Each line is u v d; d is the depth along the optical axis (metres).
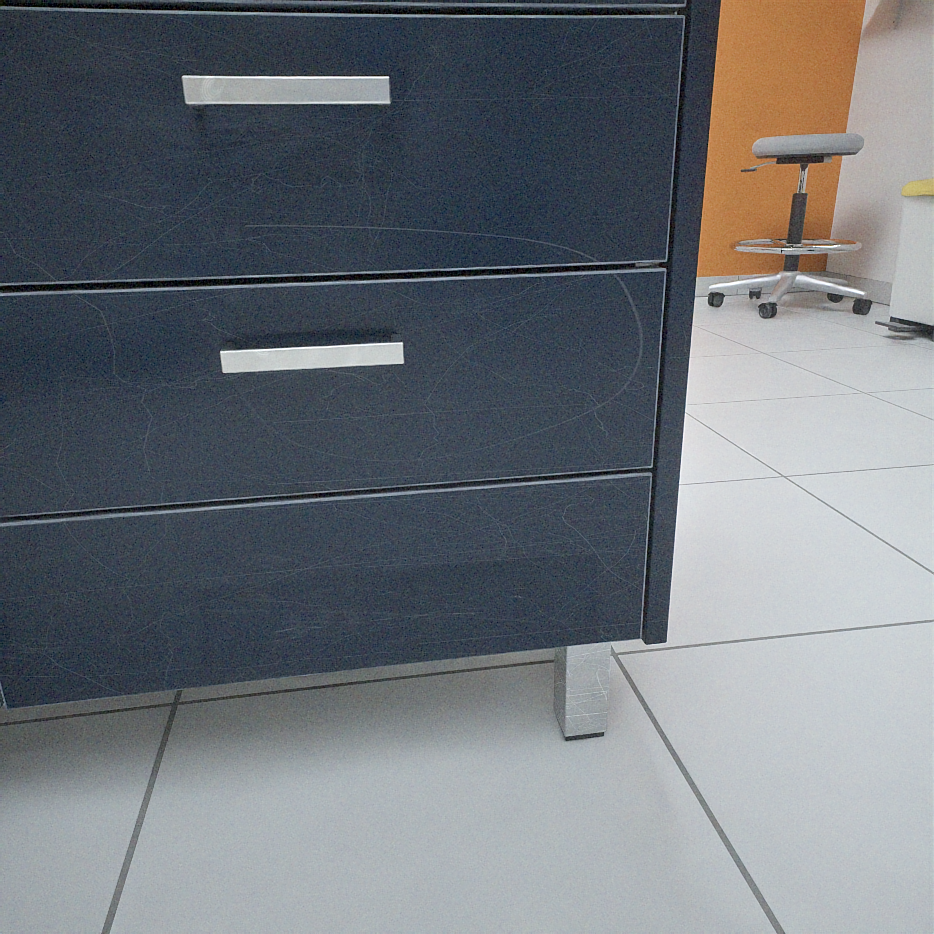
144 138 0.460
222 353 0.479
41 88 0.444
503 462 0.566
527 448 0.565
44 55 0.439
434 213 0.499
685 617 0.909
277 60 0.457
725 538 1.103
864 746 0.703
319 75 0.462
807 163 2.665
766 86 2.993
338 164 0.480
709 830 0.616
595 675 0.692
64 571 0.542
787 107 3.032
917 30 2.705
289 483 0.546
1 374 0.492
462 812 0.638
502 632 0.615
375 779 0.675
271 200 0.481
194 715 0.761
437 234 0.504
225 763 0.698
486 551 0.588
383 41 0.462
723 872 0.580
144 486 0.530
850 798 0.646
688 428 1.580
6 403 0.498
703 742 0.710
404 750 0.708
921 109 2.708
